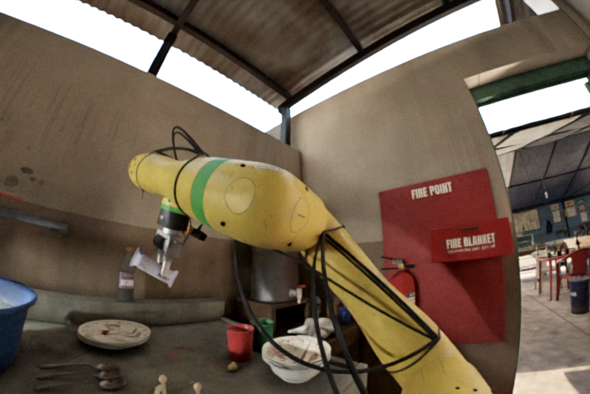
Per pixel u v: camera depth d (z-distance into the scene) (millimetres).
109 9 899
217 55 1503
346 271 359
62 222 394
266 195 249
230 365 434
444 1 975
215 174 295
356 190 1381
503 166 3276
